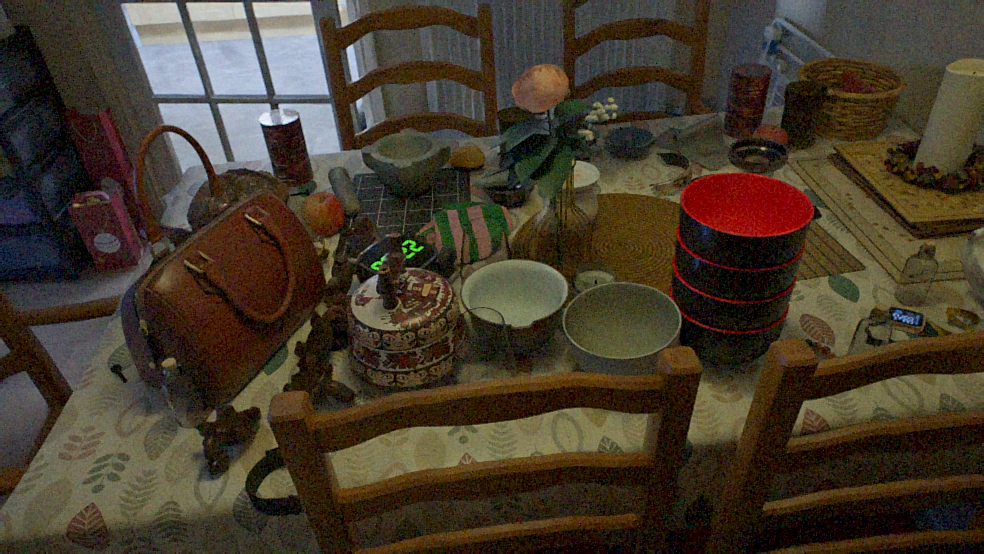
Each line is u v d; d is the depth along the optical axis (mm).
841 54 1845
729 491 807
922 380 907
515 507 874
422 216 1302
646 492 766
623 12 2452
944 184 1194
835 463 911
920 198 1201
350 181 1365
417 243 1133
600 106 935
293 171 1405
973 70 1186
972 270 993
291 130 1362
